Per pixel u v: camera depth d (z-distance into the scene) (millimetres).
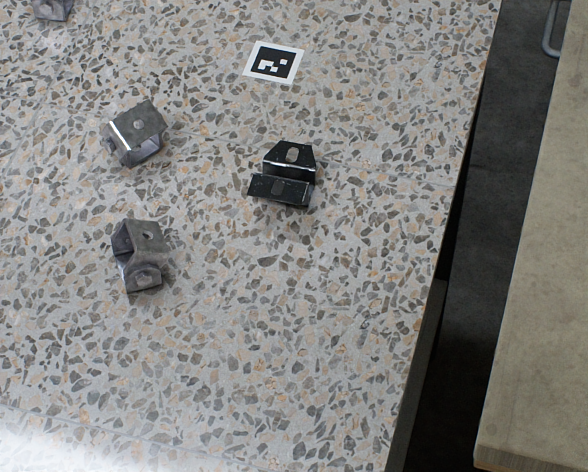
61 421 1061
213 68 1310
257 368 1094
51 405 1070
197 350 1104
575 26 1347
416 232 1184
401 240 1178
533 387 1081
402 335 1115
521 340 1109
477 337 2130
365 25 1350
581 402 1073
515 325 1119
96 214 1193
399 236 1181
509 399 1074
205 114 1271
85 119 1266
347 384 1085
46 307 1130
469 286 2193
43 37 1335
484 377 2083
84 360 1097
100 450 1045
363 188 1215
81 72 1305
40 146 1244
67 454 1043
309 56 1322
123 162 1224
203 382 1085
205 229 1184
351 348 1107
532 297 1137
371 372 1092
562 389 1080
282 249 1171
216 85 1295
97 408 1069
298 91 1291
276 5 1368
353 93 1290
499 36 2564
